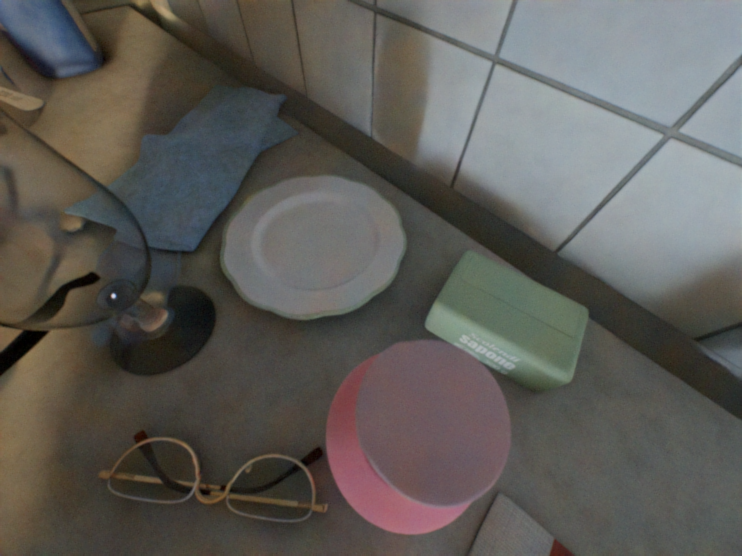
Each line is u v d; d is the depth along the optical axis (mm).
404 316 248
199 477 174
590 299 300
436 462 51
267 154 351
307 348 229
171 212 284
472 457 52
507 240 329
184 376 213
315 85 389
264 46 414
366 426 53
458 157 302
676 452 204
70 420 195
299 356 225
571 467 196
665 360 283
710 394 273
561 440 204
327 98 388
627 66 178
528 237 307
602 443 205
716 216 191
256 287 238
